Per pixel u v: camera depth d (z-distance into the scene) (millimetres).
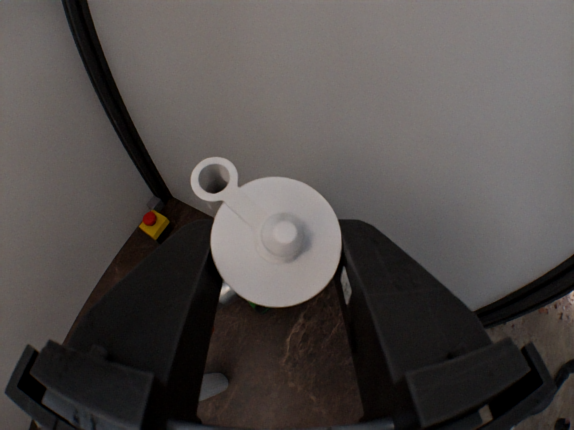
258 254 84
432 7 119
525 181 175
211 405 417
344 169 317
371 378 52
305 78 237
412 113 208
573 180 126
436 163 235
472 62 135
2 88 167
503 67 119
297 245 75
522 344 914
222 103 323
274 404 424
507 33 95
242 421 398
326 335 513
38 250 360
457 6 106
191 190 625
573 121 94
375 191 319
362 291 67
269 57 234
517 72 113
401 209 319
